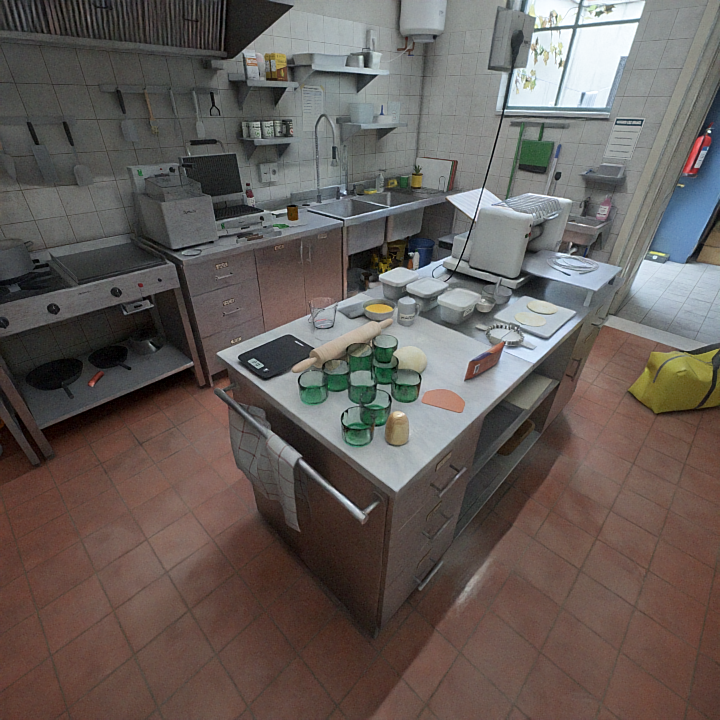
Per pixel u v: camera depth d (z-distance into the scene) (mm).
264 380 1194
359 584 1281
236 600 1486
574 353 1852
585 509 1840
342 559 1300
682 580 1570
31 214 2044
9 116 1847
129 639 1375
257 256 2414
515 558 1637
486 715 1216
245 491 1900
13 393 1812
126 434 2211
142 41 2032
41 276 1933
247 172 2793
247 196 2781
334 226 2743
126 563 1599
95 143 2116
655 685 1284
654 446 2185
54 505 1821
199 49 2218
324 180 3305
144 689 1259
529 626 1425
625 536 1727
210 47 2261
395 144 3733
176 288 2168
